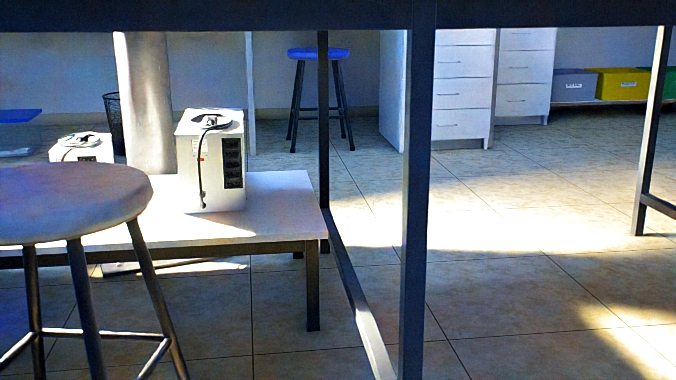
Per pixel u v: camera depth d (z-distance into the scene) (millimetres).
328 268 1924
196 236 1450
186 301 1722
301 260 1981
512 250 2056
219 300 1727
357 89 4206
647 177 2114
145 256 1122
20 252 1392
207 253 1479
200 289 1791
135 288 1799
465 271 1902
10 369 1419
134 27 760
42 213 871
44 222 864
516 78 3847
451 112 3264
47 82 3928
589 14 833
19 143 3515
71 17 748
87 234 906
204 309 1678
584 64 4378
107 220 914
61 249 1403
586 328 1582
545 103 3917
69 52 3898
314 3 781
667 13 848
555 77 3988
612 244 2104
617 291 1776
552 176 2874
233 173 1599
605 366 1423
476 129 3309
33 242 873
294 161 3138
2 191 957
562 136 3662
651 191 2657
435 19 804
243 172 1581
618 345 1507
